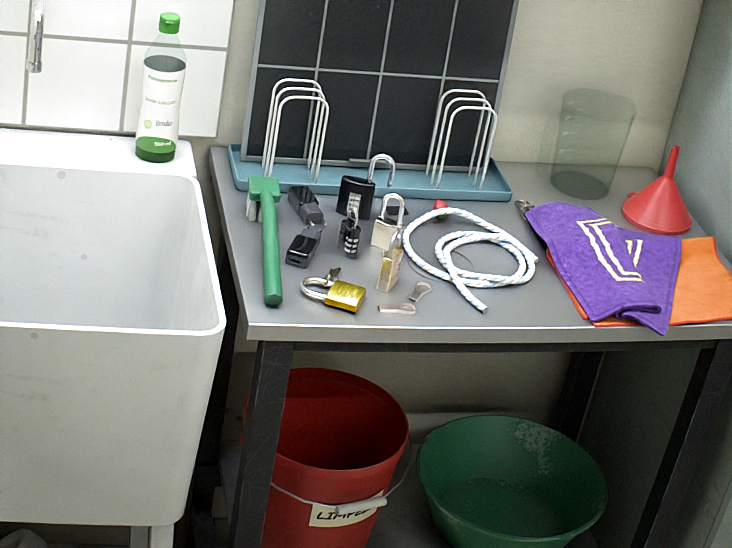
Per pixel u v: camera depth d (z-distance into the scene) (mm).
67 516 1627
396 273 1724
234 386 2211
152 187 1902
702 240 1928
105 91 1957
